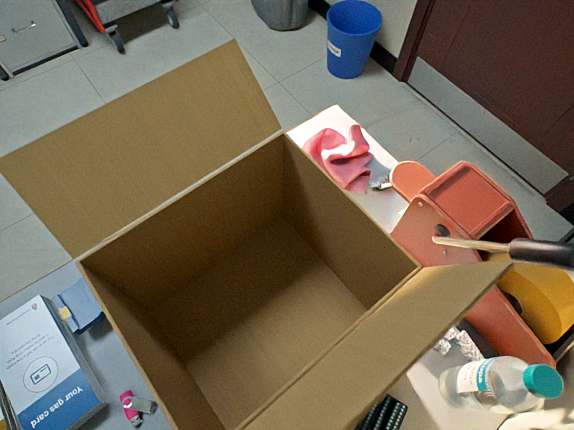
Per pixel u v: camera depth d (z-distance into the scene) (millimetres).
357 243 513
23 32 1837
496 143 1722
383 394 252
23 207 1617
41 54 1961
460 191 549
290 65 2036
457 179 559
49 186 394
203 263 635
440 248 577
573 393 500
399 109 1906
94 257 425
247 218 620
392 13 1801
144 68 2007
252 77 474
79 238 412
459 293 304
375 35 1790
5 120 1831
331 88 1964
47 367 561
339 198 477
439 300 316
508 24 1388
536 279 500
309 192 545
